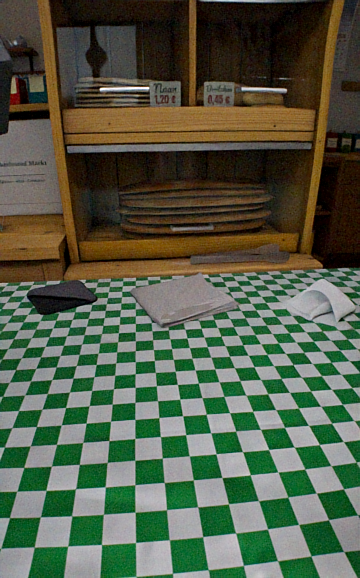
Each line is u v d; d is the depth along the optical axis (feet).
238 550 0.827
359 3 8.546
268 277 2.362
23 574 0.778
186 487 0.991
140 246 3.013
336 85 9.282
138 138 2.652
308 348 1.602
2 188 3.500
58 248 2.666
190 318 1.854
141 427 1.192
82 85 2.751
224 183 3.214
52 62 2.340
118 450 1.109
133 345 1.640
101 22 3.156
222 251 3.097
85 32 3.192
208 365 1.494
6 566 0.793
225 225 3.324
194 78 2.548
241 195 3.279
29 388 1.381
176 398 1.315
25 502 0.947
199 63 3.394
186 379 1.413
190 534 0.869
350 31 8.722
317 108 2.647
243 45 3.347
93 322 1.843
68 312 1.948
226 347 1.615
